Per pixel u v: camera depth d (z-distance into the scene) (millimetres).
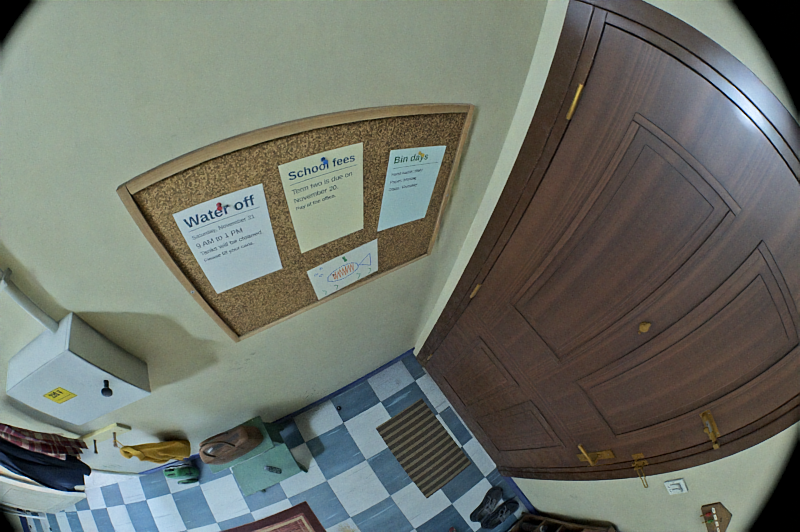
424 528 1148
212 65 202
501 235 788
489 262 886
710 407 236
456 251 990
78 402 276
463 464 1425
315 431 1518
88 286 263
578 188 500
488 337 1058
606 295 521
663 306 378
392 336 1349
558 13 290
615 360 533
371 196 518
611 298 509
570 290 624
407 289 995
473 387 1316
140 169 232
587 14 235
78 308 264
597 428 628
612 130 359
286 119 316
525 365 903
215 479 1192
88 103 123
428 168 541
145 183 239
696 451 247
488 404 1247
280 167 359
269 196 387
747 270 154
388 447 1490
